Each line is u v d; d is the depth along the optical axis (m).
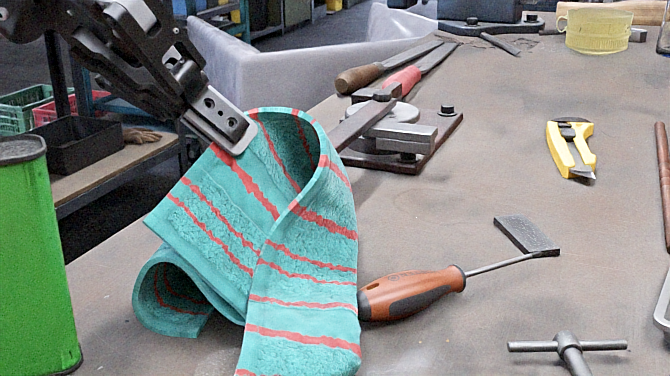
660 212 0.568
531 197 0.599
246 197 0.409
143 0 0.344
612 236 0.531
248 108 1.795
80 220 2.611
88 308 0.448
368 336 0.416
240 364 0.340
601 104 0.849
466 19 1.284
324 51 1.827
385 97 0.677
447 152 0.703
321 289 0.410
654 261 0.495
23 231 0.351
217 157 0.405
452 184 0.627
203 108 0.392
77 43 0.377
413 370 0.387
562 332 0.391
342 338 0.369
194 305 0.442
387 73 1.004
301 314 0.381
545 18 1.401
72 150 2.363
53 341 0.377
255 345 0.349
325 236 0.430
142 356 0.401
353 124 0.616
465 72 1.003
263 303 0.384
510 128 0.770
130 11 0.340
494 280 0.474
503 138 0.739
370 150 0.670
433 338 0.414
